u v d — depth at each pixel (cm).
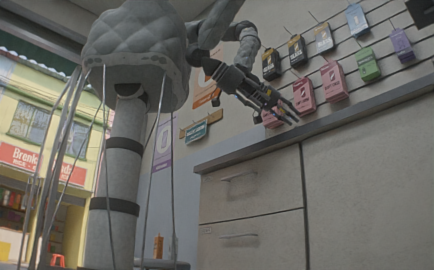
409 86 67.6
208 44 85.4
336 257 70.8
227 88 88.0
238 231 99.2
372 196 69.5
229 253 98.6
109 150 82.9
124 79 89.9
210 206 114.0
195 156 206.6
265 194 96.1
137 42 85.1
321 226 77.4
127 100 91.3
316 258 74.9
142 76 88.8
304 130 89.3
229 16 84.6
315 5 166.7
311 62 153.1
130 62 85.1
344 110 80.8
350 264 67.2
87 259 68.6
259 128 169.2
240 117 184.7
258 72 186.1
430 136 62.5
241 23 120.9
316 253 75.5
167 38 88.0
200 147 205.7
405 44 106.9
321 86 144.9
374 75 118.9
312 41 157.3
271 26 191.6
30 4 227.0
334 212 76.0
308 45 158.5
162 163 237.5
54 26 241.5
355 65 131.6
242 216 100.2
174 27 90.8
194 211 187.6
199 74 240.4
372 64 118.6
